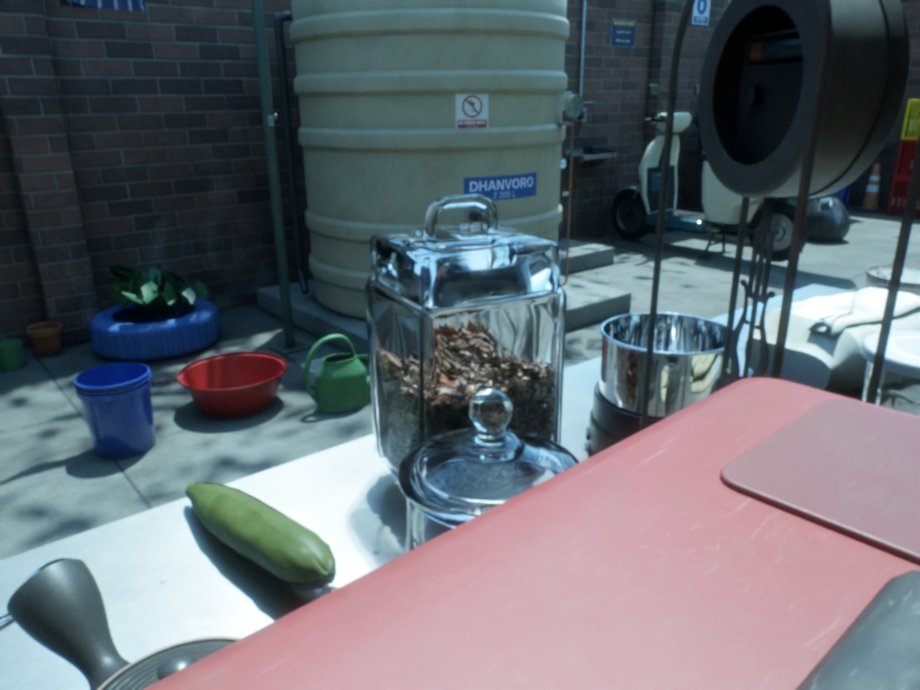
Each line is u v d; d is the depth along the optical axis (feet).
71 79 11.231
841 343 2.219
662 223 1.404
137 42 11.675
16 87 10.502
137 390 7.908
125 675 0.923
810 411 0.757
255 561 1.407
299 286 13.807
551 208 11.852
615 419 1.807
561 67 11.363
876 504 0.585
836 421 0.733
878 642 0.363
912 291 2.873
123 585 1.431
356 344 11.040
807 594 0.491
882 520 0.563
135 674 0.919
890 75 0.996
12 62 10.395
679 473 0.650
